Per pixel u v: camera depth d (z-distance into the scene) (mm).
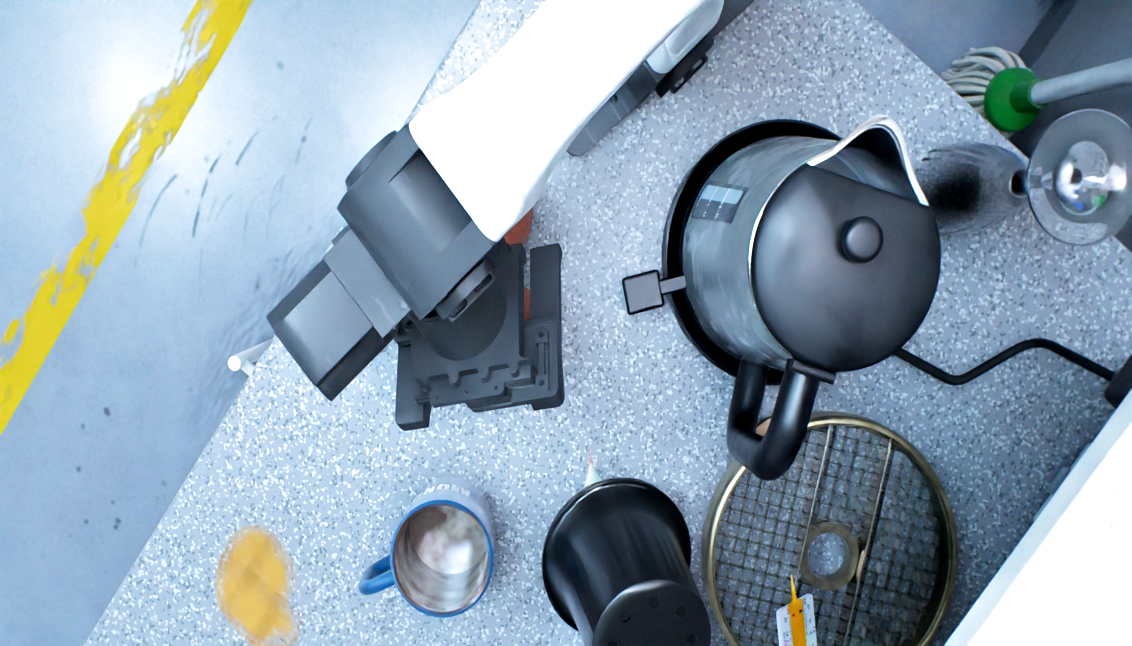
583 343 930
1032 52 1690
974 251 908
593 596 788
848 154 812
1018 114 1410
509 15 901
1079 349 914
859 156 780
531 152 529
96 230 1841
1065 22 1642
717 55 898
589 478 868
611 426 937
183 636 974
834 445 932
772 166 744
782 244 696
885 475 927
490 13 901
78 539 1906
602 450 940
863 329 700
